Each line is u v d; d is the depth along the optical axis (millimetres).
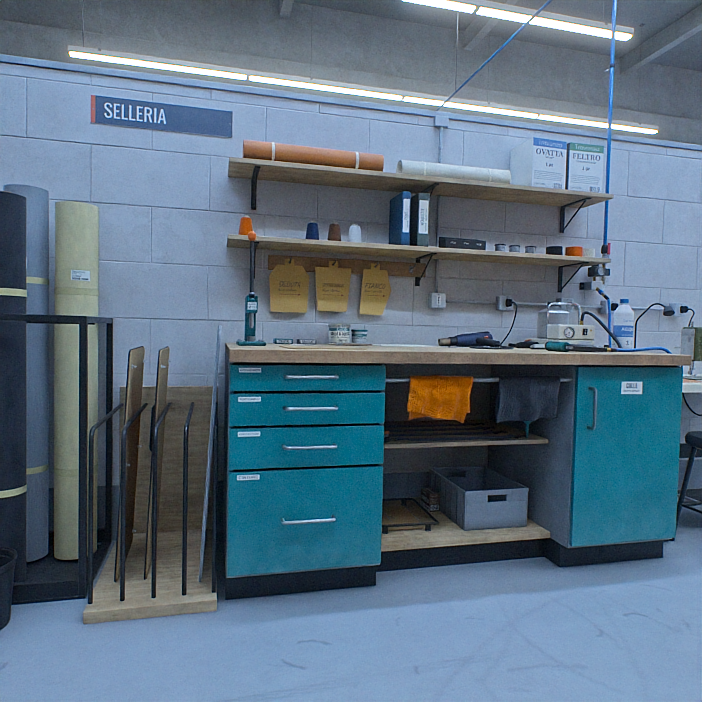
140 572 2057
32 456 2153
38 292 2146
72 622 1775
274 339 2493
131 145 2403
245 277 2548
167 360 2273
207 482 1929
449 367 2820
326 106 2607
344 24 5880
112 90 2375
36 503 2172
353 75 5836
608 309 2831
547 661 1623
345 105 2626
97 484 2428
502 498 2594
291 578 1998
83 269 2167
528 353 2083
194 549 2280
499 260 2763
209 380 2528
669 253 3125
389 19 5999
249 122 2522
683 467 3214
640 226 3070
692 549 2506
